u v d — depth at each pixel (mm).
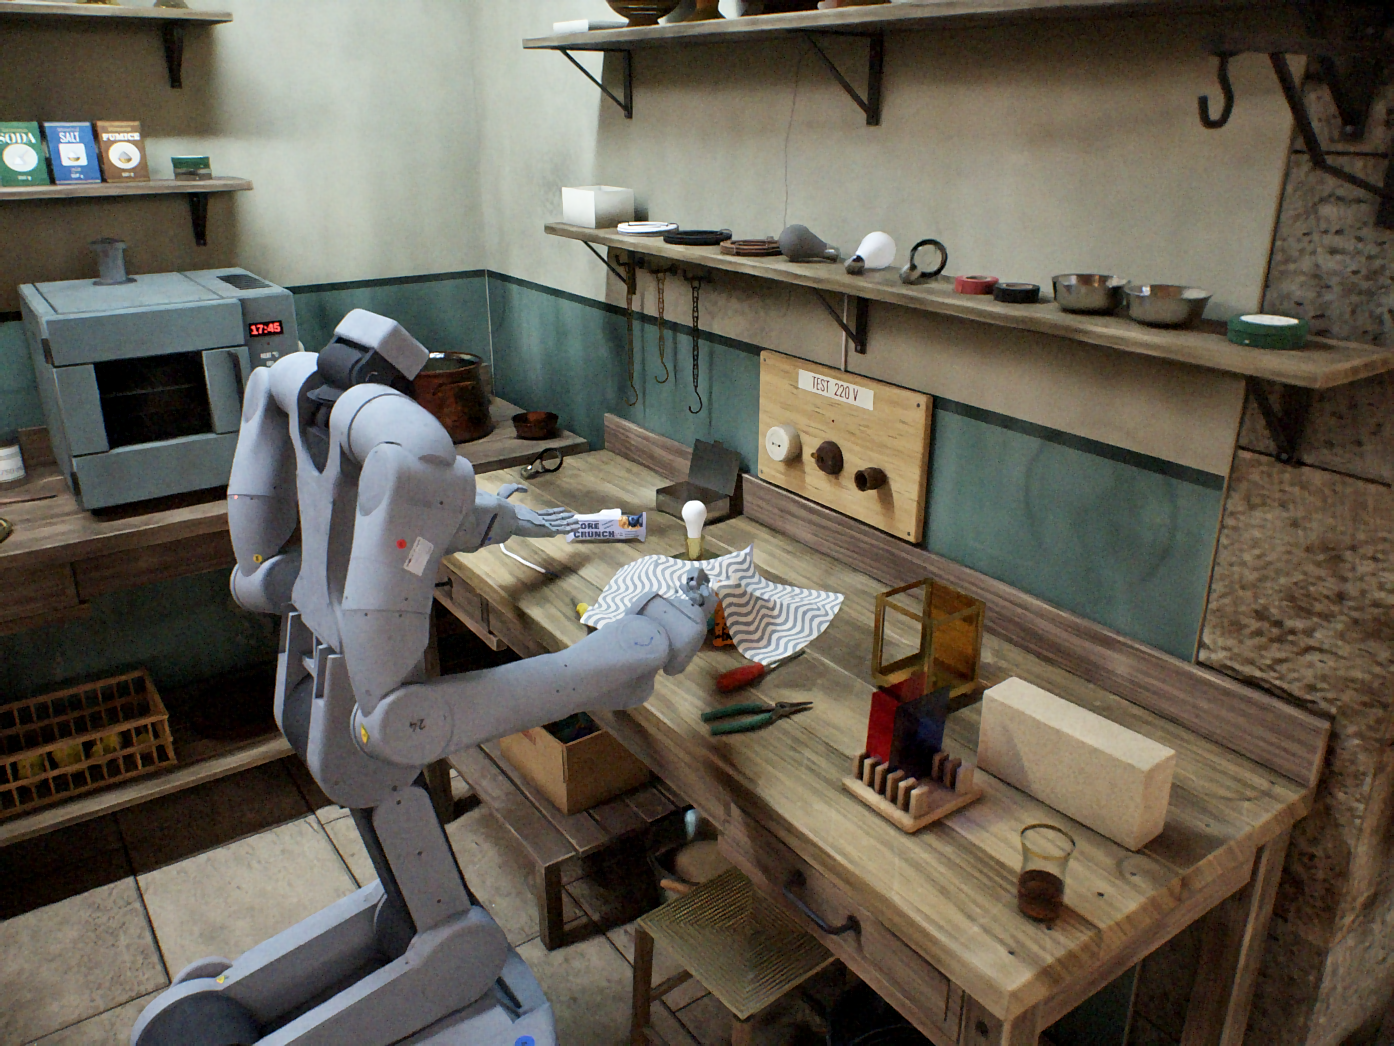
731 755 1449
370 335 1351
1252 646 1430
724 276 2203
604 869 2531
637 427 2577
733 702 1577
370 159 2845
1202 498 1444
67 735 2654
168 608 2876
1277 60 973
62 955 2271
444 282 3059
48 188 2312
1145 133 1405
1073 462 1600
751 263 1850
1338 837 1388
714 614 1837
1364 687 1323
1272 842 1385
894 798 1330
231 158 2653
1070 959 1122
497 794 2433
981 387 1714
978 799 1360
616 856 2572
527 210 2841
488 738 1211
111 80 2464
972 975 1105
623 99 2370
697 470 2334
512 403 3161
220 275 2547
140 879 2496
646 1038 1952
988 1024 1129
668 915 1878
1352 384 1262
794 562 2053
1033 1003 1102
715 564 1896
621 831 2311
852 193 1859
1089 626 1613
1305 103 1244
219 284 2424
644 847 2607
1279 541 1371
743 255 1914
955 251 1701
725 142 2112
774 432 2076
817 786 1384
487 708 1204
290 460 1532
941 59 1647
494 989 1795
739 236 2137
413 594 1165
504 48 2763
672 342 2408
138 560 2248
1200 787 1384
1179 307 1291
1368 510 1276
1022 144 1560
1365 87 1180
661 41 1978
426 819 1571
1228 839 1287
